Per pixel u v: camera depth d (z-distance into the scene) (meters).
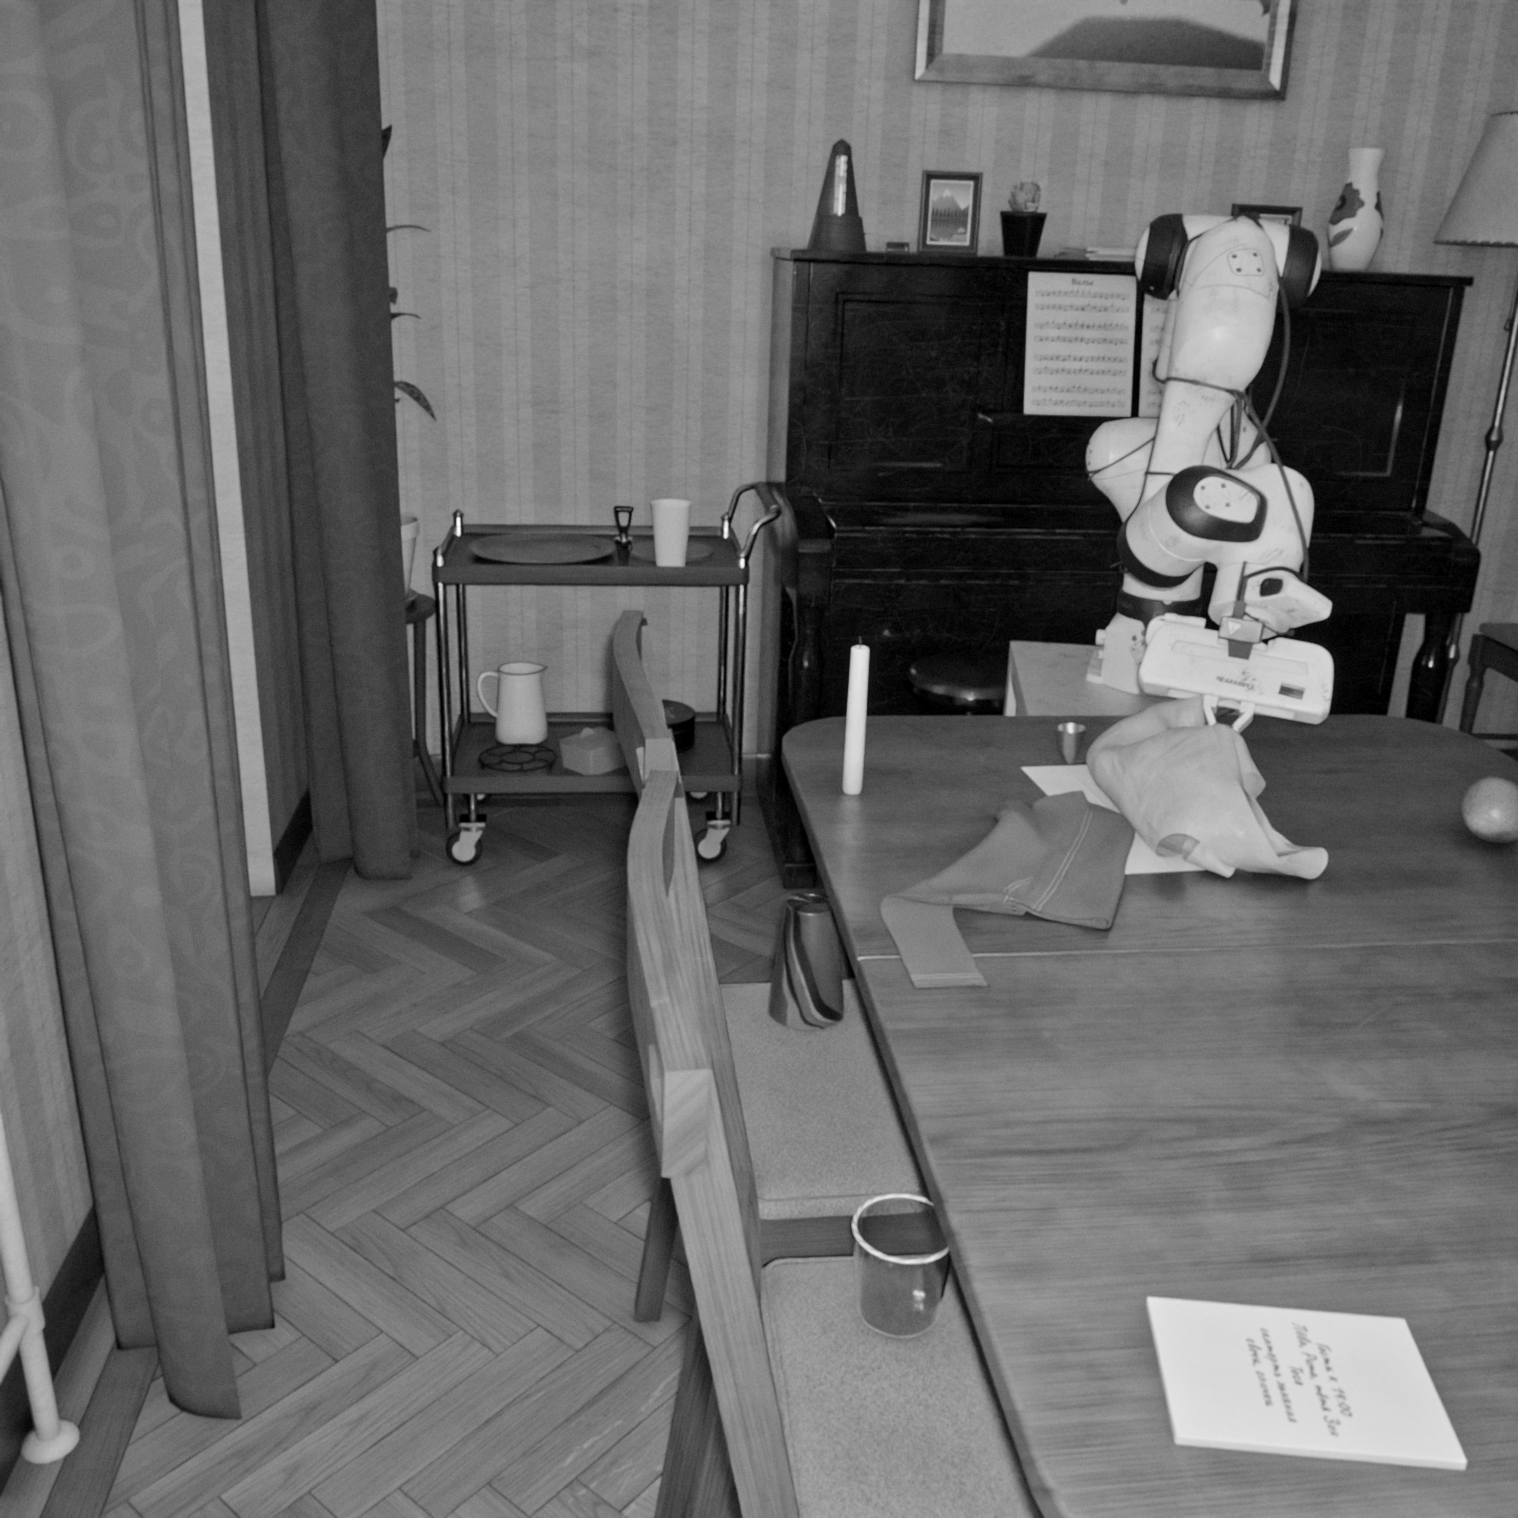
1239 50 3.159
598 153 3.104
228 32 2.585
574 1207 2.053
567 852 3.224
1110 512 3.043
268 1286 1.748
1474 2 3.182
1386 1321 0.814
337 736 2.994
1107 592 2.915
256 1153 1.781
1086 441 3.052
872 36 3.081
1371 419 3.101
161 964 1.441
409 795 3.058
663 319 3.238
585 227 3.153
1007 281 2.922
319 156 2.524
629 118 3.087
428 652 3.442
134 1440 1.626
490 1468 1.611
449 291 3.169
